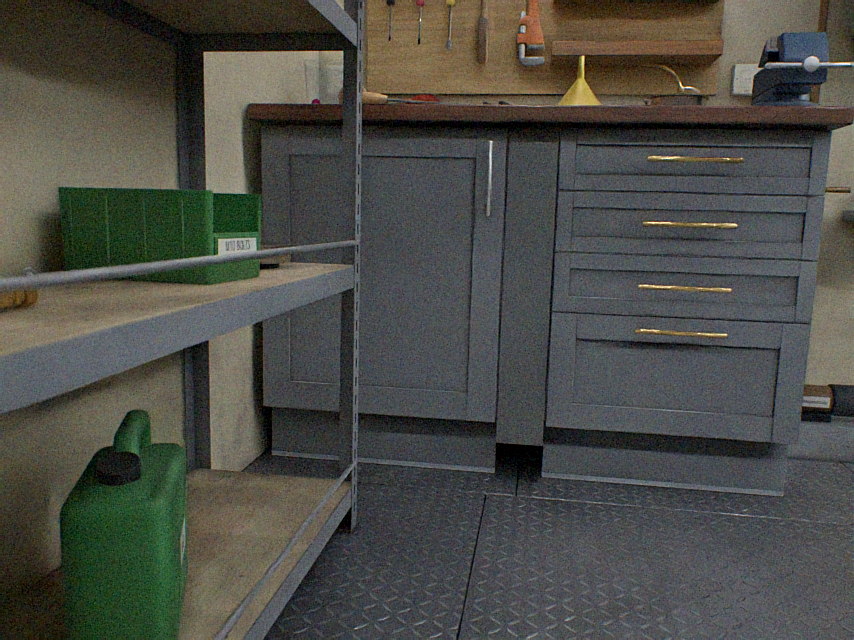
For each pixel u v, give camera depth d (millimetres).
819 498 1712
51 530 1081
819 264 2088
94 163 1140
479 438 1815
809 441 1990
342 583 1255
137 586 831
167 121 1354
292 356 1801
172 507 849
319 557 1347
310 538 1205
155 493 849
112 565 820
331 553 1365
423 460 1847
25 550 1027
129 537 820
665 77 2060
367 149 1690
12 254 972
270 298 951
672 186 1597
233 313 837
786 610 1208
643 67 2066
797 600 1242
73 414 1119
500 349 1713
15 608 971
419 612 1170
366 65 2208
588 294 1666
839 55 2003
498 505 1616
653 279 1639
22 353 495
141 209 949
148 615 839
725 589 1272
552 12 2083
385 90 2188
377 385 1778
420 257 1715
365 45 2200
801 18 2004
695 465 1741
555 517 1559
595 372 1690
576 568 1333
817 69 1460
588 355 1686
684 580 1300
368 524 1497
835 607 1222
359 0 1306
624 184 1612
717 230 1602
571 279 1667
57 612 964
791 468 1919
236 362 1724
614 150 1612
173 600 862
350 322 1426
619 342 1671
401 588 1244
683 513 1601
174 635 868
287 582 1078
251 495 1380
